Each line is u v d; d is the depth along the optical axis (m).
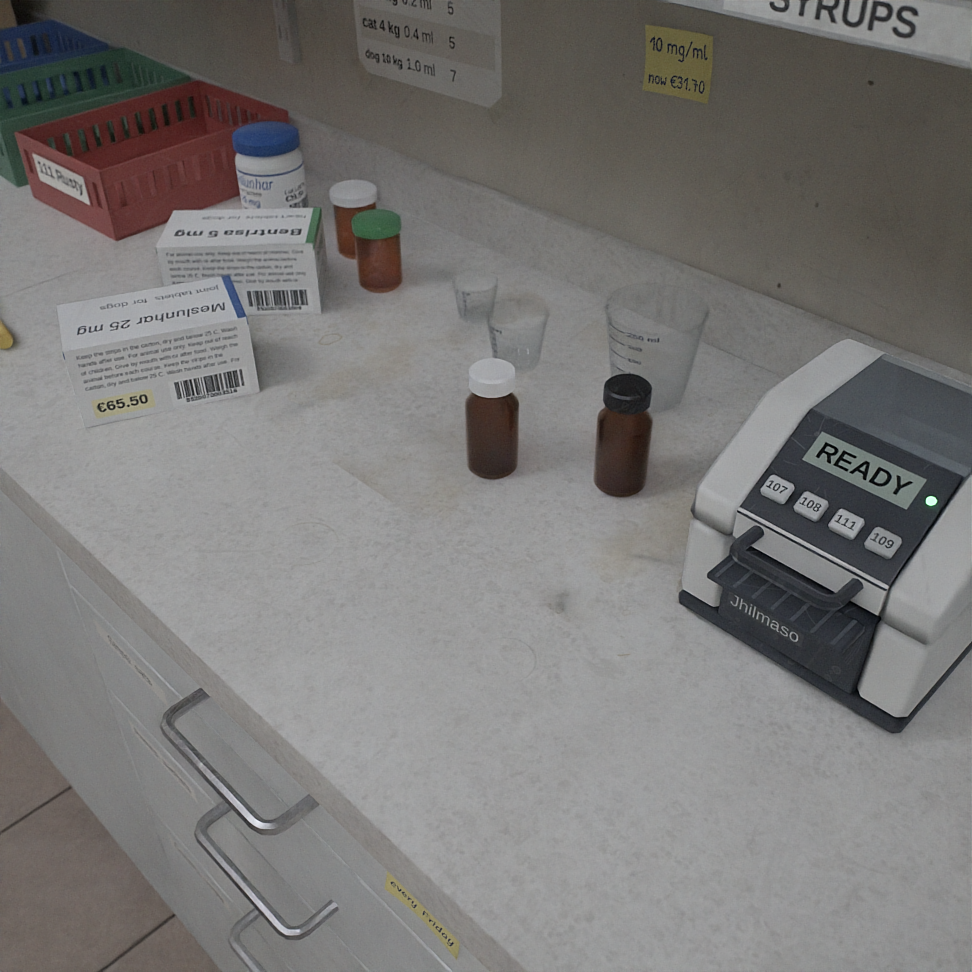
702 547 0.608
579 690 0.602
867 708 0.573
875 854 0.518
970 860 0.515
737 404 0.832
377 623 0.646
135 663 0.866
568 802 0.543
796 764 0.561
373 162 1.124
